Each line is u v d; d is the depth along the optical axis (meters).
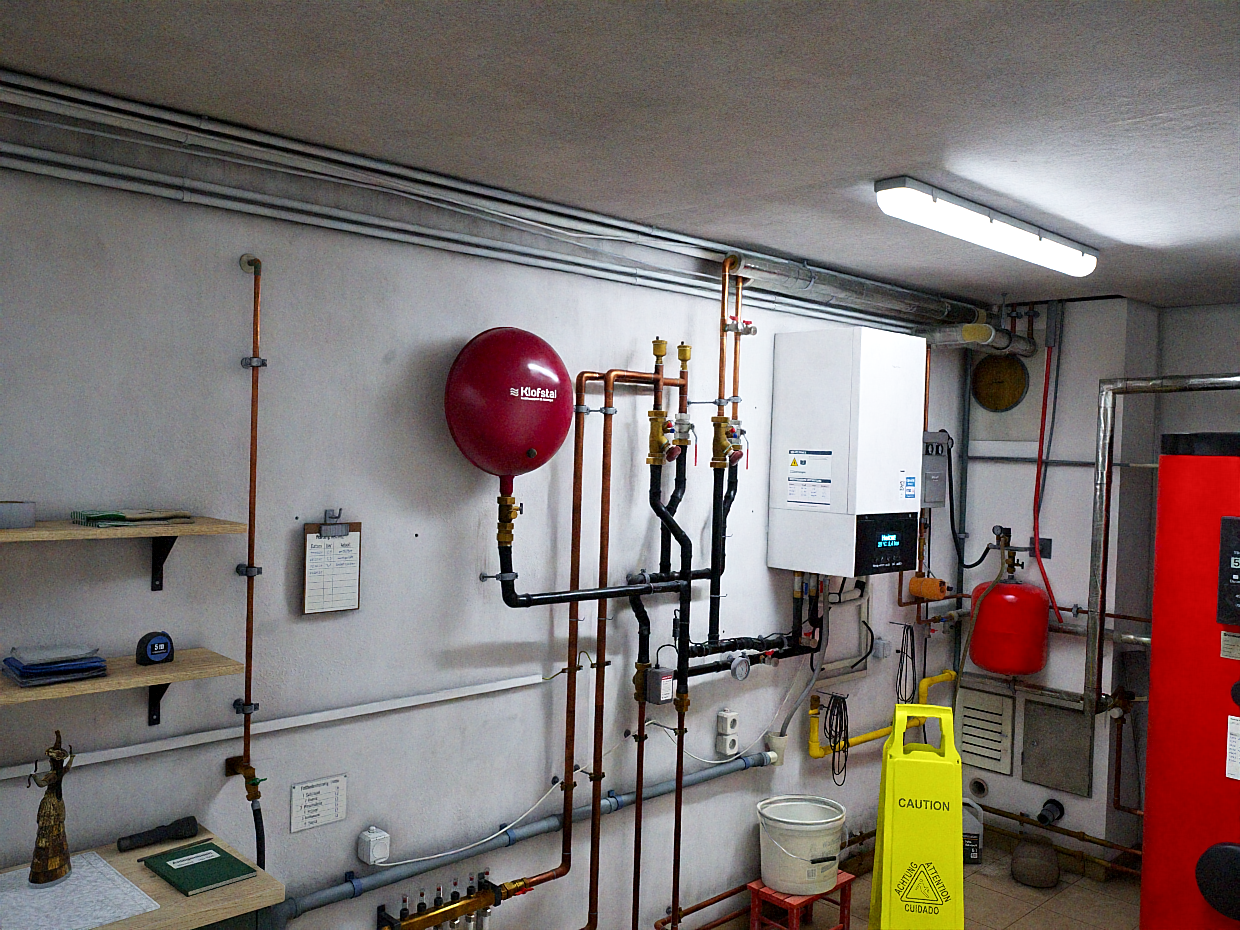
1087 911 4.138
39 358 2.162
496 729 3.035
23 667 2.001
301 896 2.623
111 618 2.280
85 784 2.256
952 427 4.849
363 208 2.673
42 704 2.191
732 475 3.626
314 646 2.623
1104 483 3.949
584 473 3.242
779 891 3.683
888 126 2.194
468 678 2.960
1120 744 4.204
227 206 2.403
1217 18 1.616
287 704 2.578
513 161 2.559
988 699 4.804
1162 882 3.527
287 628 2.570
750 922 3.747
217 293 2.417
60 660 2.056
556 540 3.172
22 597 2.157
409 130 2.325
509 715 3.070
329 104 2.161
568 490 3.199
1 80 2.075
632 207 3.015
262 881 2.122
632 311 3.363
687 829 3.647
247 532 2.489
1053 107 2.044
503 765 3.061
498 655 3.033
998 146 2.310
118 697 2.297
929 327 4.369
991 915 4.075
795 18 1.661
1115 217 2.954
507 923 3.094
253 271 2.471
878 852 3.697
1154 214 2.907
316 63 1.926
